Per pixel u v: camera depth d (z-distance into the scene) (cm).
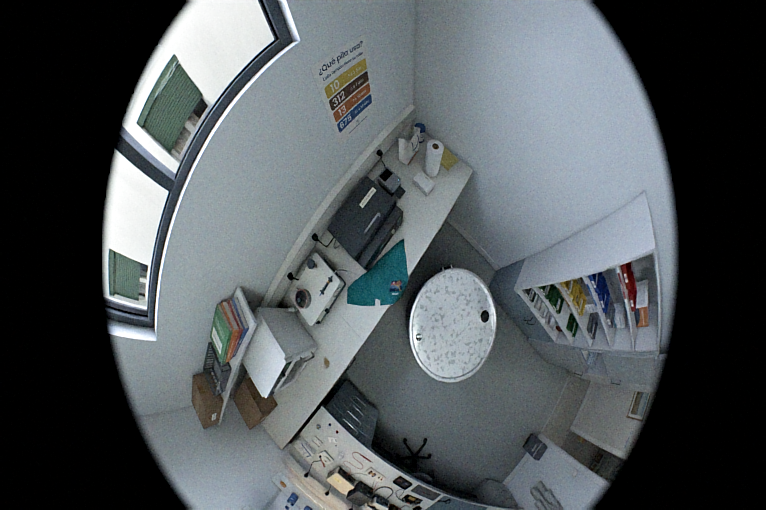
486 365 166.9
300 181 72.0
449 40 53.2
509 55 39.0
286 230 80.5
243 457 47.6
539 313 114.2
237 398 73.5
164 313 21.0
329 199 94.7
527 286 105.2
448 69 68.8
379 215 90.7
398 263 105.4
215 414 42.7
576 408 118.5
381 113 90.4
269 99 36.4
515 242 129.3
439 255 195.6
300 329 94.6
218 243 44.5
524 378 156.0
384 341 182.0
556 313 91.8
